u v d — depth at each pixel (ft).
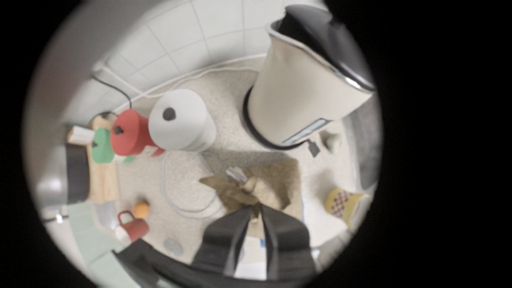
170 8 0.418
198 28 0.598
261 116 0.548
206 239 0.166
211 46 0.775
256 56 0.894
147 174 0.997
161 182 0.930
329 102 0.187
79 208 1.057
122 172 1.106
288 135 0.472
